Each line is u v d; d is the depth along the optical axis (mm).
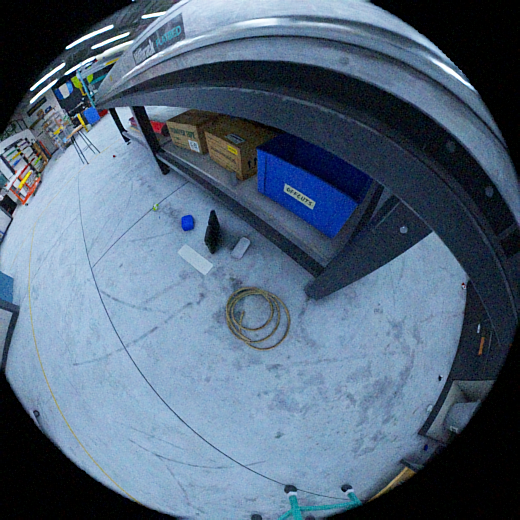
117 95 536
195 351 641
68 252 884
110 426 373
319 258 824
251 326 692
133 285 775
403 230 196
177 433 437
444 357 470
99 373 532
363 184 581
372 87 89
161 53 104
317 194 490
